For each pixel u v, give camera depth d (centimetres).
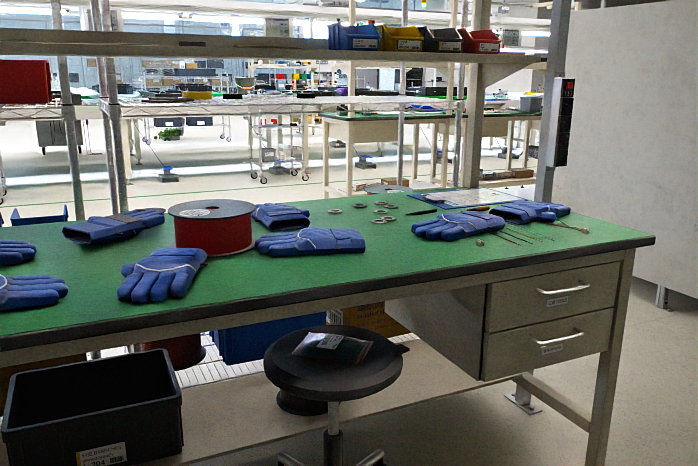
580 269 149.3
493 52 176.5
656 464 182.0
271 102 191.7
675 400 217.7
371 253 135.5
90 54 127.5
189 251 123.3
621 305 158.9
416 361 204.1
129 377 171.5
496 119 519.1
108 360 167.7
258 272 122.1
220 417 170.1
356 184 489.0
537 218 165.2
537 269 142.2
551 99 183.3
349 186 473.4
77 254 132.6
